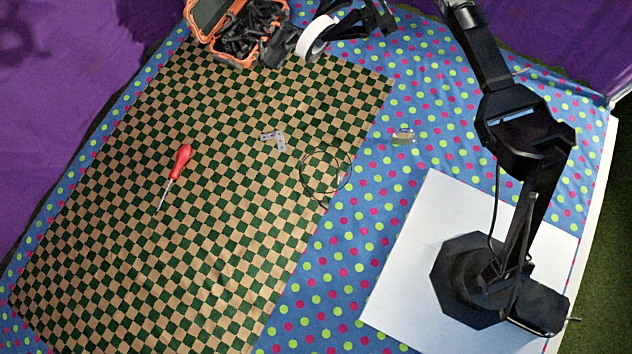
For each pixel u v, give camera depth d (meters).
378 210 0.777
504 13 0.836
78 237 0.790
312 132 0.849
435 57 0.904
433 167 0.803
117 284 0.749
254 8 0.927
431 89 0.872
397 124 0.845
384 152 0.822
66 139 0.829
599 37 0.725
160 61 0.949
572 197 0.761
